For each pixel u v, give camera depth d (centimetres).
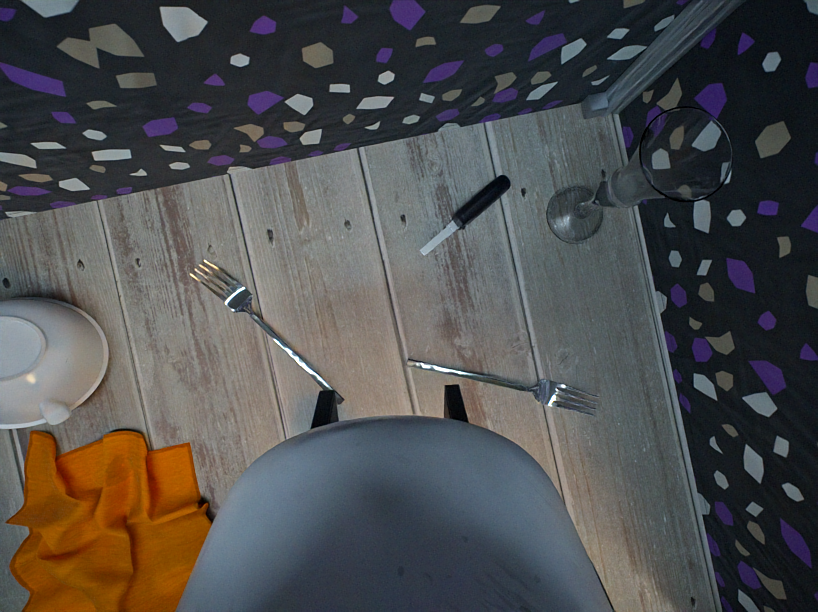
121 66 23.2
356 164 41.1
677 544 42.4
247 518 6.5
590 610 5.5
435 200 41.4
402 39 26.1
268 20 22.2
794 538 31.9
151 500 38.6
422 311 41.4
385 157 41.2
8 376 31.8
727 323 33.9
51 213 40.1
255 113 30.9
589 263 42.0
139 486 39.4
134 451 39.2
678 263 38.0
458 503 6.2
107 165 33.9
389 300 41.3
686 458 42.4
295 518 6.1
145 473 38.8
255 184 40.8
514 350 41.7
